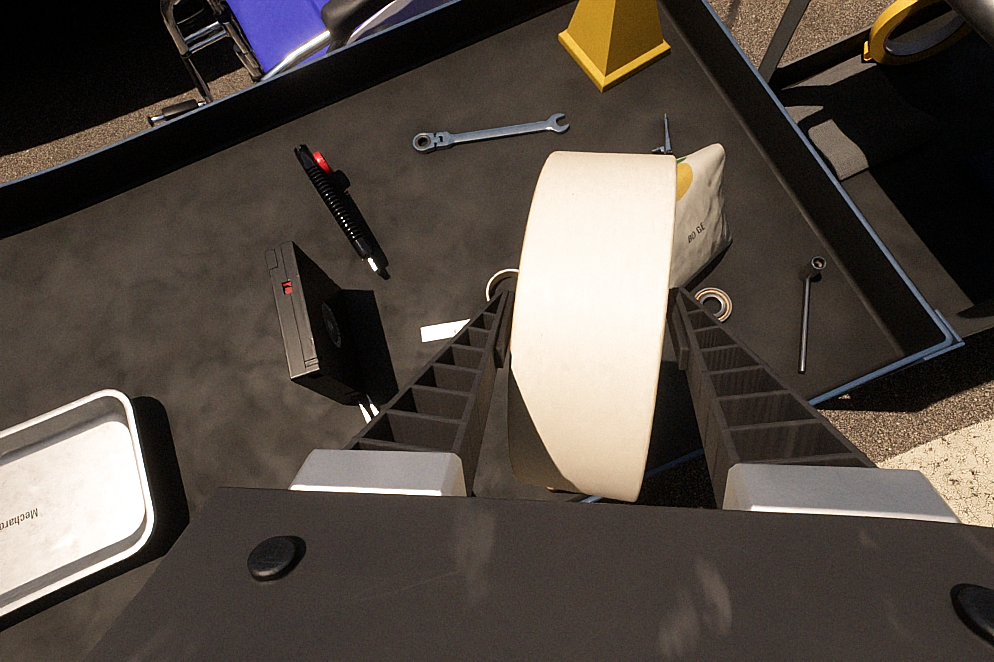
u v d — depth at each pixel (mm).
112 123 1649
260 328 514
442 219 527
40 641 456
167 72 1684
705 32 522
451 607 66
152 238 555
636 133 531
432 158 548
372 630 65
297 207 548
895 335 448
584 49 547
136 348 522
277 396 494
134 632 67
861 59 908
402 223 530
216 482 477
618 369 142
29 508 477
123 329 529
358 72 564
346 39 838
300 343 396
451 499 80
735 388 122
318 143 567
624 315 140
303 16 1075
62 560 461
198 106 1340
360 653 62
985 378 1197
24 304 548
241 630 66
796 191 491
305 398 490
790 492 86
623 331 140
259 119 568
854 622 61
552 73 561
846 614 62
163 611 69
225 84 1647
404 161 550
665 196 150
